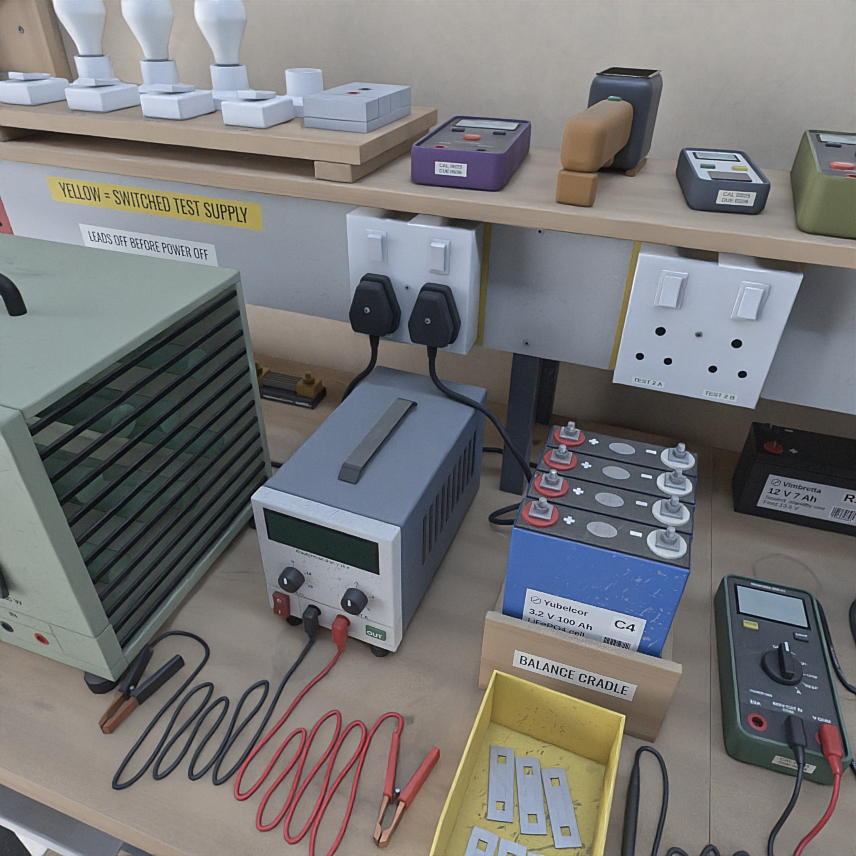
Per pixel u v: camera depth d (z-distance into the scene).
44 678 0.594
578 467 0.549
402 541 0.545
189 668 0.605
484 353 0.985
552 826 0.493
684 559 0.465
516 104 0.782
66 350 0.494
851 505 0.741
